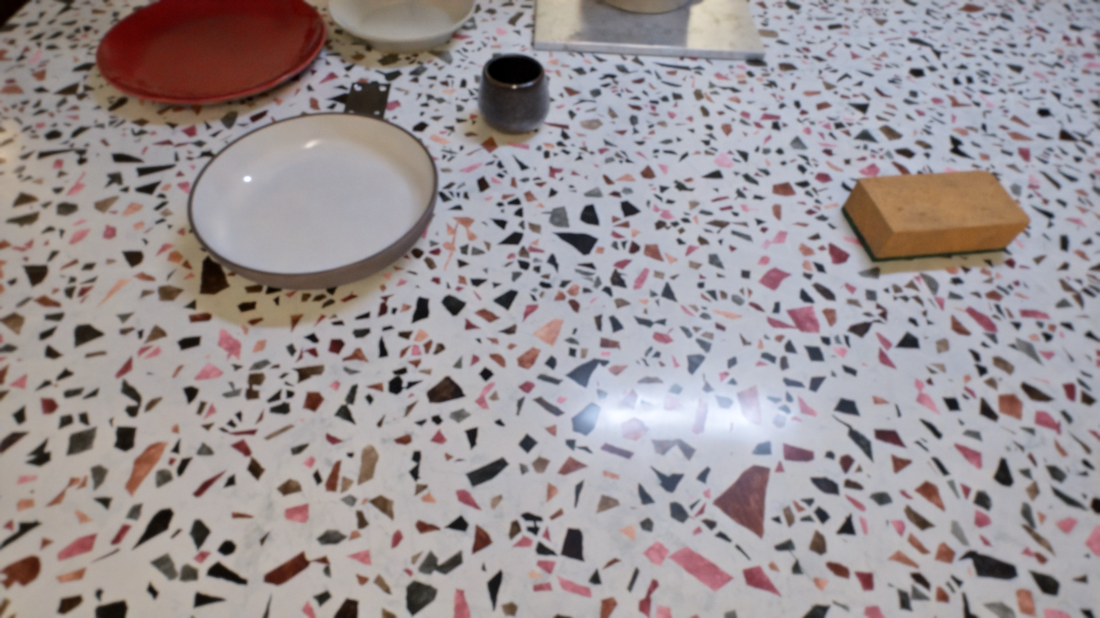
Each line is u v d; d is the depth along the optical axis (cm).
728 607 40.3
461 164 66.4
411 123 70.5
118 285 54.3
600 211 62.9
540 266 57.9
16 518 41.8
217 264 56.3
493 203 62.9
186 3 80.5
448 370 50.5
